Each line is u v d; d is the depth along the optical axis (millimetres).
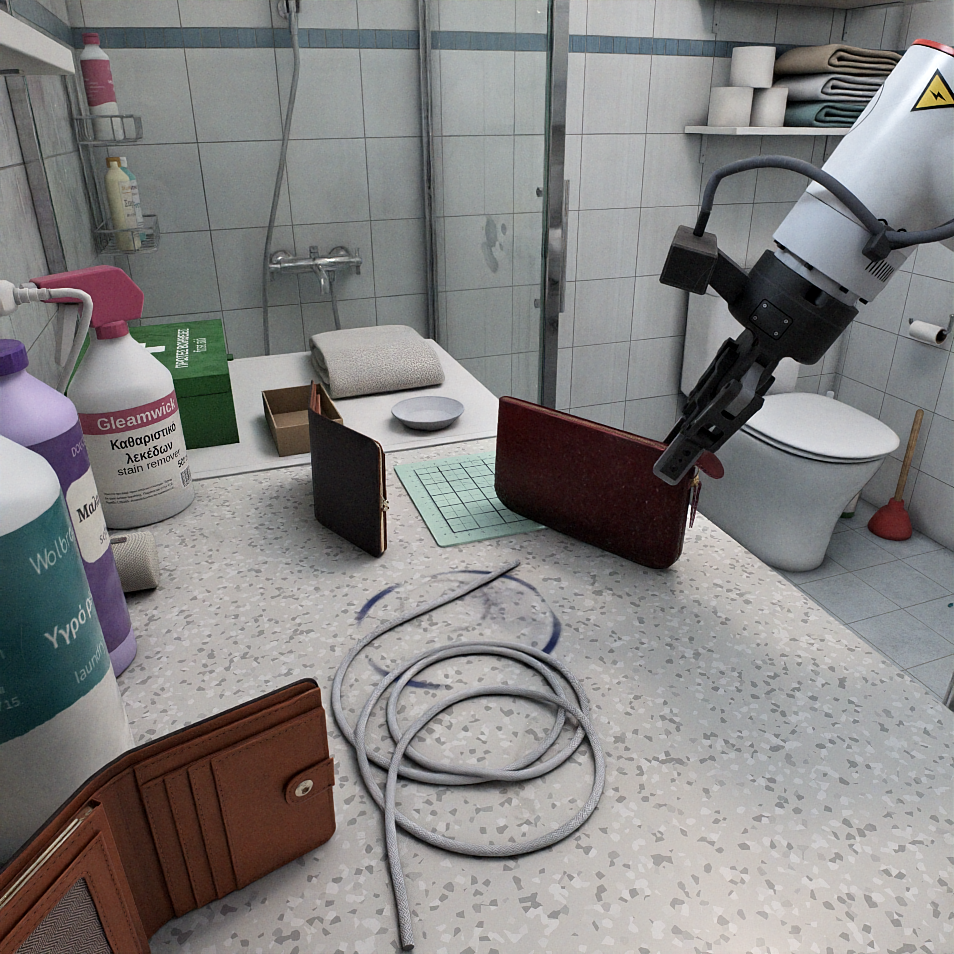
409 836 391
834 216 453
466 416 939
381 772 430
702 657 519
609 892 361
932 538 2390
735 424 497
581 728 453
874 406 2537
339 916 351
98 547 472
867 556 2306
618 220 2158
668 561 606
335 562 635
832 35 2138
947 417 2272
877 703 475
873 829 390
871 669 505
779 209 2321
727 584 600
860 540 2393
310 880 368
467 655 524
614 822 398
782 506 2140
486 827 396
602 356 2329
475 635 544
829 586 2161
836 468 1963
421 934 343
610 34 1933
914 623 1997
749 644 531
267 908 354
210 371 840
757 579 606
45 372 939
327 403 918
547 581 607
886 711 469
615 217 2151
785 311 480
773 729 457
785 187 2296
